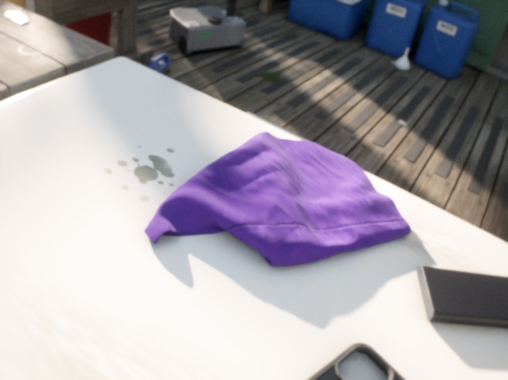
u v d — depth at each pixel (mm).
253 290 425
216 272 436
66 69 736
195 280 424
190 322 387
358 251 484
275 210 481
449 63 2467
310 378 347
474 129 2070
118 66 749
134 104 658
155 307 394
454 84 2478
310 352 379
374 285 448
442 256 494
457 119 2124
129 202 495
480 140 1992
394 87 2293
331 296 431
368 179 585
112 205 487
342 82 2244
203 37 2193
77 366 338
